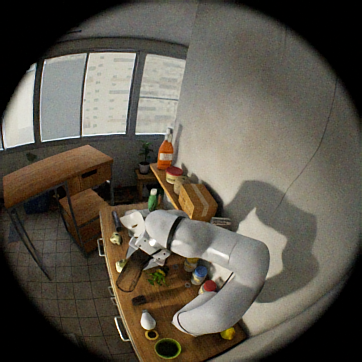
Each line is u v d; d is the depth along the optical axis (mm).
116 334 954
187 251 328
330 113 256
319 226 317
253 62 429
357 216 214
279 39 304
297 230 380
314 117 302
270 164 458
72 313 975
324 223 303
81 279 1329
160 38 1532
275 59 350
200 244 327
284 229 421
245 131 531
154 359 387
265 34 338
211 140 707
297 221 381
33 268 1168
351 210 232
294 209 391
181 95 900
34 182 935
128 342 914
